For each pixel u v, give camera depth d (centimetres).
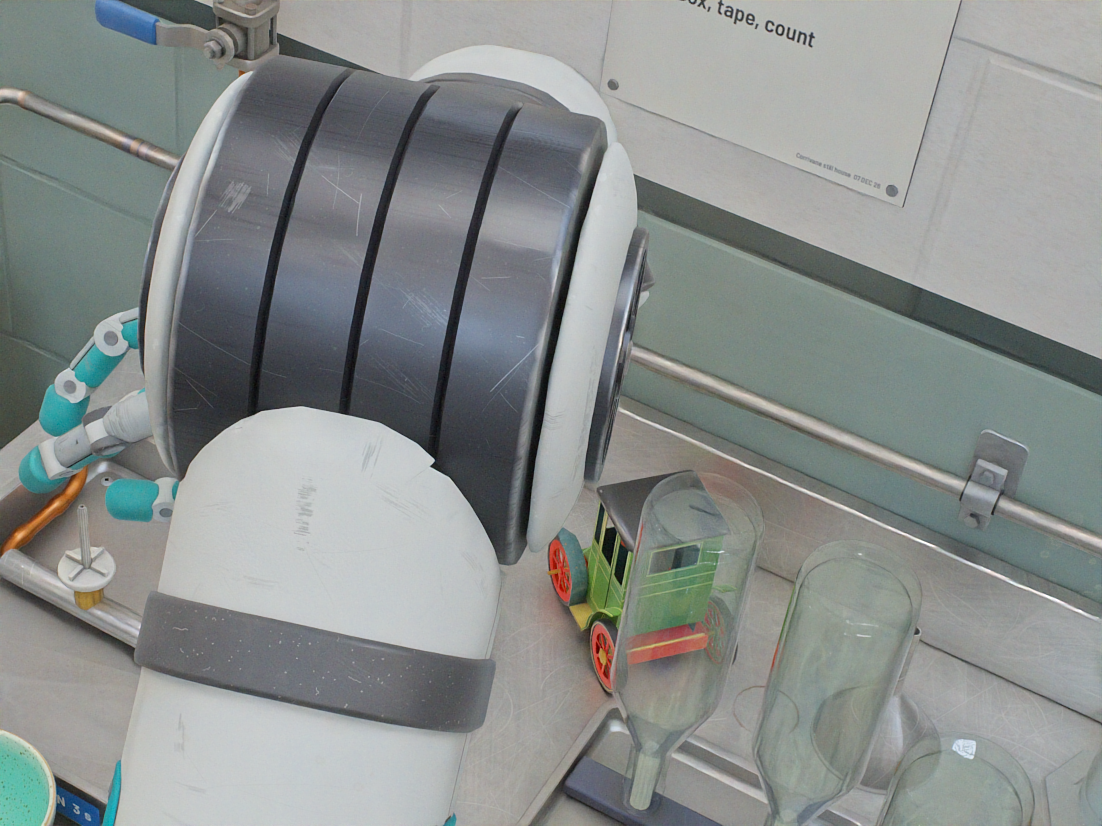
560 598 148.3
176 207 37.4
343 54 150.8
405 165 37.2
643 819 131.3
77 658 137.7
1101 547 136.0
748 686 144.2
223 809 36.2
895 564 146.8
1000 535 145.3
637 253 39.3
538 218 36.8
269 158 37.2
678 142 139.6
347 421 36.7
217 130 38.3
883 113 129.4
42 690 135.1
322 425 36.7
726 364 149.2
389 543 36.6
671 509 137.8
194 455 38.5
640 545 135.0
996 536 145.5
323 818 36.2
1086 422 135.7
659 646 141.8
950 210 131.5
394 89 39.2
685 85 136.1
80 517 132.9
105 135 163.7
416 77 51.9
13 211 182.6
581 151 38.0
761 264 142.1
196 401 37.5
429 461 36.8
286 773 36.2
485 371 36.4
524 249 36.5
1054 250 129.2
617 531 136.4
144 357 38.5
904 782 137.5
